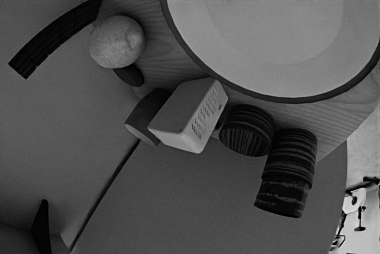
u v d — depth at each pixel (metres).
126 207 0.310
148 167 0.373
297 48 0.093
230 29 0.115
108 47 0.133
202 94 0.164
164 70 0.224
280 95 0.131
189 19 0.119
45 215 0.160
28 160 0.160
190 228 0.257
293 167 0.141
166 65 0.211
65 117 0.230
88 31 0.216
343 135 0.124
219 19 0.111
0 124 0.102
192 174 0.337
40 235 0.124
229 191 0.292
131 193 0.334
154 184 0.340
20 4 0.069
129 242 0.249
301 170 0.135
